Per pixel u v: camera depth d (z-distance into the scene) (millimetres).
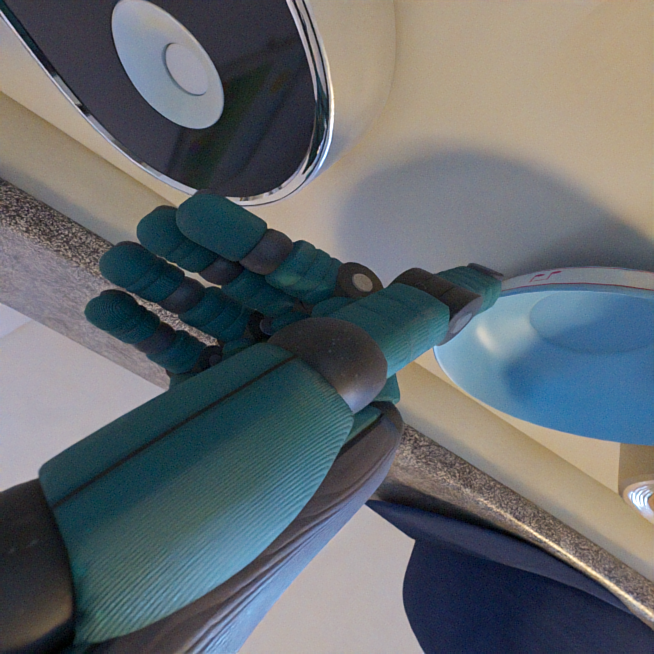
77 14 126
